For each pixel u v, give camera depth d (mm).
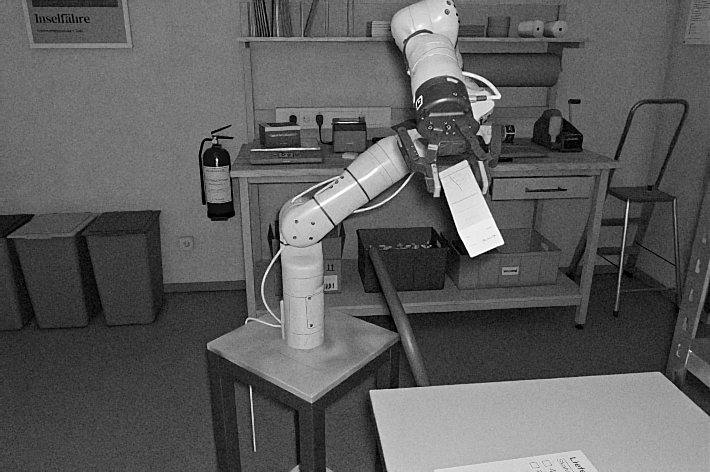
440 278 2853
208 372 2505
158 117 2966
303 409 1084
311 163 2520
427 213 3313
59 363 2573
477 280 2865
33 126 2913
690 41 2956
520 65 2831
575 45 2808
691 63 2978
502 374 2491
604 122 3243
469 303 2767
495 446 758
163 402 2296
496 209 3353
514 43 3037
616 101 3209
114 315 2890
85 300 2876
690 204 3024
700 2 2873
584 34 3062
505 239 3209
